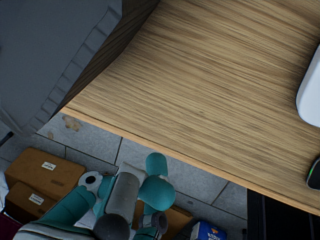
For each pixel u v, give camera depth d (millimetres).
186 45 204
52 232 101
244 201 1379
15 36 110
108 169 1508
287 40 183
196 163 276
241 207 1413
